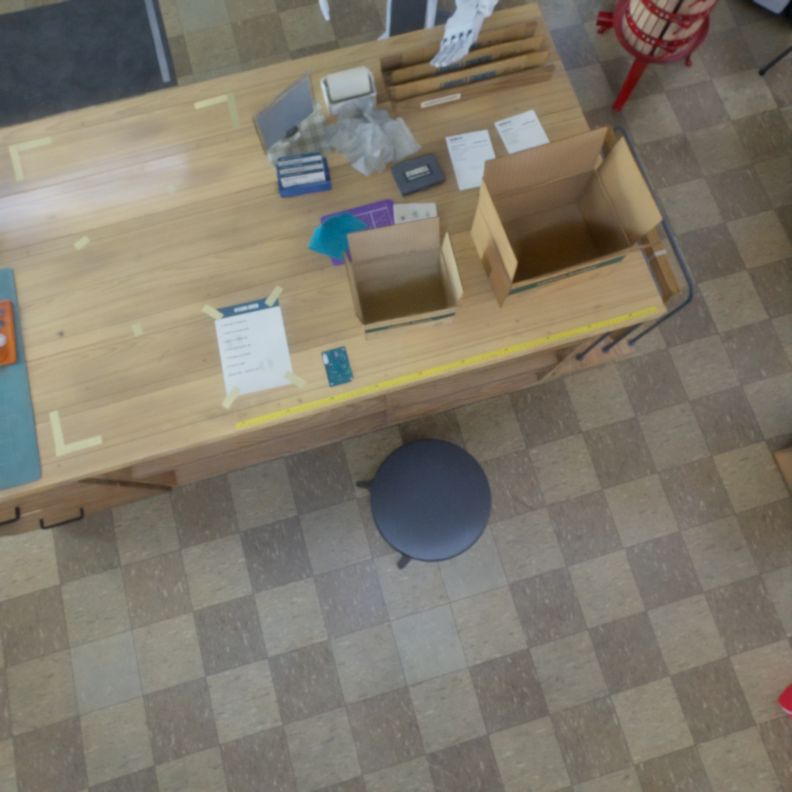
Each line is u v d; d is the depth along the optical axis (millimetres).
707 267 2174
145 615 1881
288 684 1835
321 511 1961
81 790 1765
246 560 1923
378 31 2419
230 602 1892
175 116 1279
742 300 2144
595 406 2049
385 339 1160
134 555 1925
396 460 1364
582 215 1217
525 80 1279
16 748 1791
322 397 1132
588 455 2009
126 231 1213
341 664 1850
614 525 1954
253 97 1291
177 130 1270
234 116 1278
